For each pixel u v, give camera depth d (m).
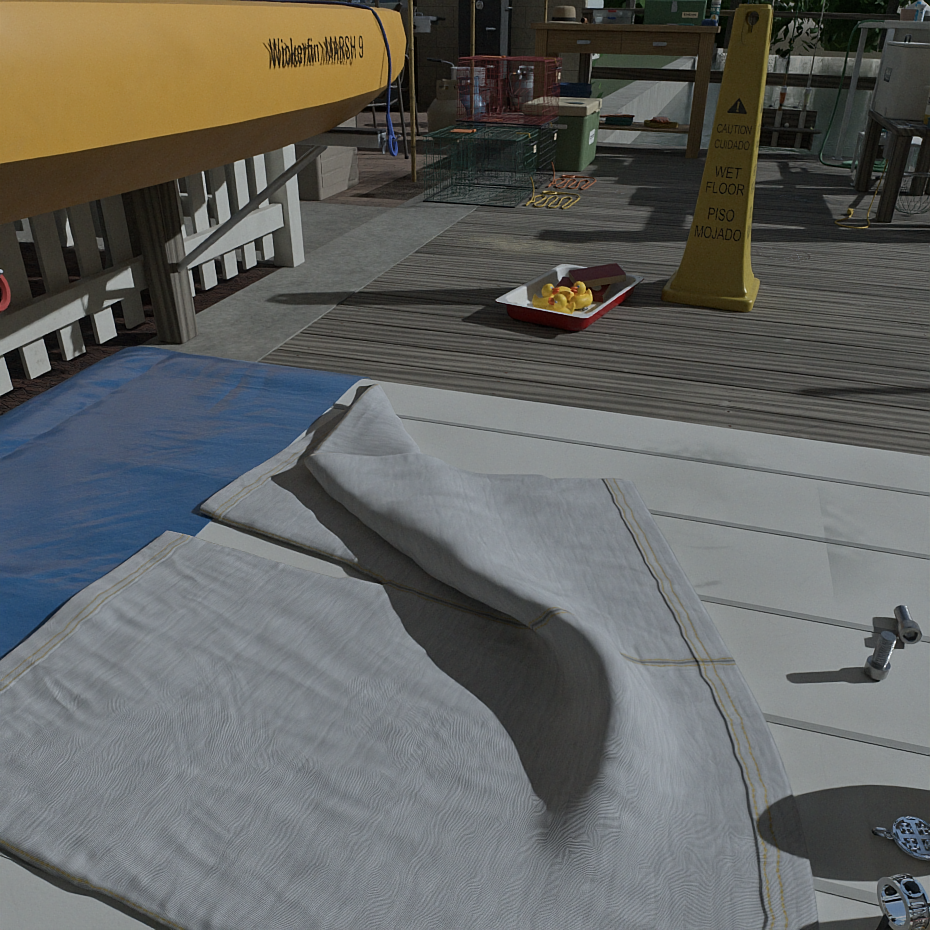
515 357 2.276
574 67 8.433
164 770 0.343
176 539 0.496
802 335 2.461
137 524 0.519
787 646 0.424
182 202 3.114
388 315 2.587
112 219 2.177
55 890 0.300
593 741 0.339
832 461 0.603
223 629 0.424
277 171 2.904
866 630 0.434
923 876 0.307
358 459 0.553
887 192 3.847
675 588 0.457
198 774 0.342
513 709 0.376
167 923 0.286
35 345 1.986
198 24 1.144
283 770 0.344
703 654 0.410
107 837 0.314
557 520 0.518
